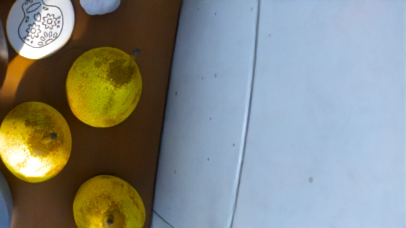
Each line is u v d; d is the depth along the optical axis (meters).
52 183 0.270
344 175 0.127
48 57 0.267
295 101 0.167
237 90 0.221
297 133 0.162
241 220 0.191
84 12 0.284
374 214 0.105
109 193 0.236
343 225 0.119
